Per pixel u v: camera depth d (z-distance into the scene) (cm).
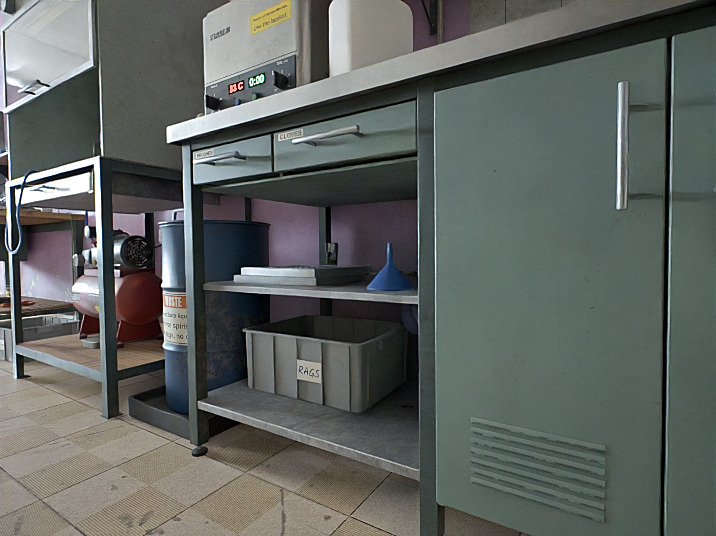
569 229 53.5
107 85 126.0
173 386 124.2
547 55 55.9
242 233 125.2
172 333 123.4
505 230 58.0
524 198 56.4
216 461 100.6
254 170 88.1
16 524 77.9
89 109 193.2
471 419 61.5
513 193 57.2
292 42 86.2
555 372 55.0
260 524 77.1
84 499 85.6
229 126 86.7
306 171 87.8
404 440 79.8
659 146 48.0
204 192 164.7
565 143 53.4
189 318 102.4
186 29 149.4
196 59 153.1
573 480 54.3
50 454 105.0
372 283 84.3
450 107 61.8
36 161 175.5
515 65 58.2
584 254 52.7
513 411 58.2
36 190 147.6
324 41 90.4
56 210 286.9
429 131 65.5
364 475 93.6
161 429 119.2
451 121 61.8
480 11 120.8
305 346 99.6
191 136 93.9
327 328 130.4
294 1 85.5
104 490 88.8
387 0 79.2
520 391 57.6
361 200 125.3
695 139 46.2
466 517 78.5
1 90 336.6
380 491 87.3
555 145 54.1
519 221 56.9
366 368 94.1
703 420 46.7
